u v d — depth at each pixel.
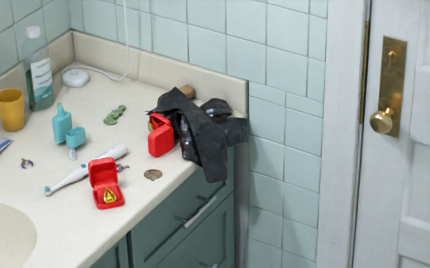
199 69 2.634
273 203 2.733
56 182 2.400
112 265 2.343
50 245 2.211
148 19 2.661
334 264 2.704
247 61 2.550
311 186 2.632
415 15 2.241
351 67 2.376
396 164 2.465
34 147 2.521
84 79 2.751
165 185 2.382
